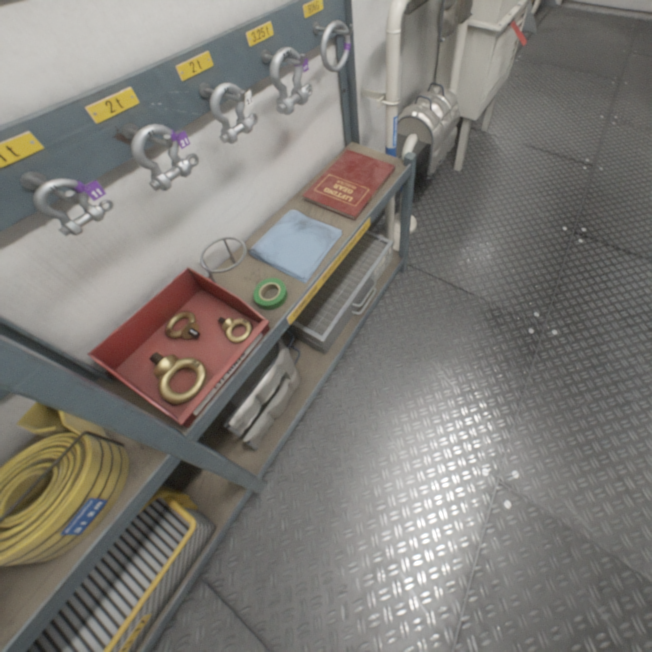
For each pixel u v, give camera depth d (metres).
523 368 1.141
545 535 0.884
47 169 0.440
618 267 1.399
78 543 0.491
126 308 0.625
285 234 0.815
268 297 0.726
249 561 0.849
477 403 1.072
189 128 0.599
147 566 0.778
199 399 0.561
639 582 0.843
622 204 1.624
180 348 0.652
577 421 1.045
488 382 1.112
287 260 0.776
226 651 0.770
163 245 0.642
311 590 0.820
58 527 0.446
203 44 0.548
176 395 0.583
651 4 3.077
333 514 0.901
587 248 1.458
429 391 1.092
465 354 1.168
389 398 1.078
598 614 0.810
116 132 0.488
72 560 0.481
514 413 1.056
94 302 0.572
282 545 0.865
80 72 0.447
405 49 1.164
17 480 0.461
